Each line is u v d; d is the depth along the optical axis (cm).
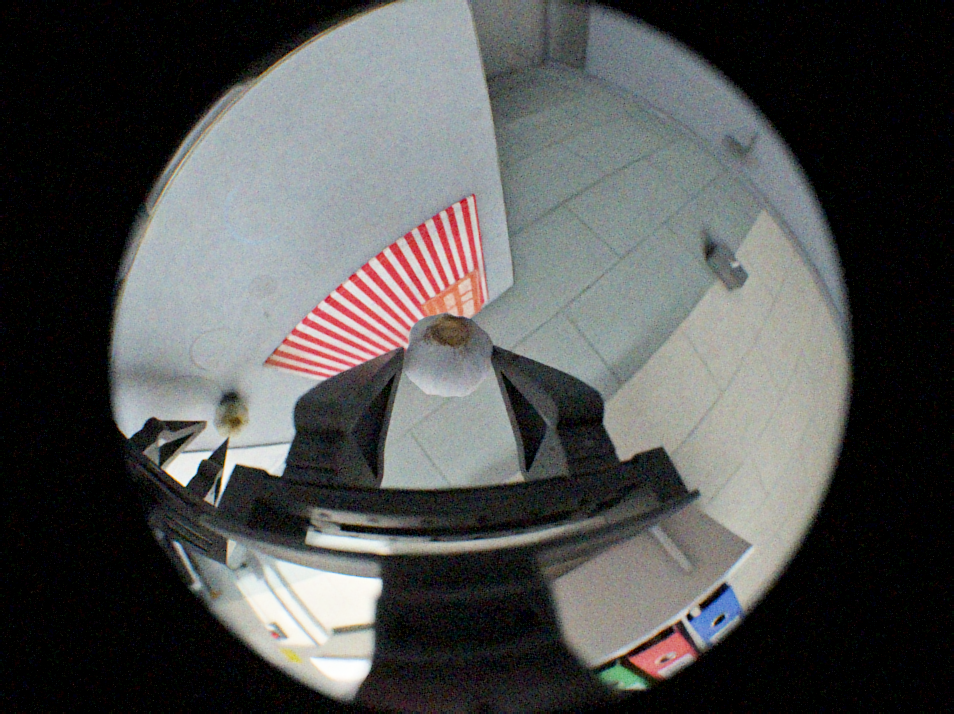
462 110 12.7
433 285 31.3
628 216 48.7
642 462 6.7
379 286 24.5
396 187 16.1
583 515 7.5
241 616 50.2
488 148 17.5
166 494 5.9
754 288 40.1
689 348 42.5
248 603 50.5
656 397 42.6
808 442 29.3
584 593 30.3
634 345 44.9
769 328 37.9
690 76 28.5
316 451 6.1
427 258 26.0
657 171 49.1
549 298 49.0
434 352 11.7
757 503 31.8
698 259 44.3
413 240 22.2
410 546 45.8
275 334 18.8
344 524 6.5
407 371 12.7
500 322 49.9
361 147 11.4
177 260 7.0
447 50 7.7
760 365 37.6
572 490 6.0
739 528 31.9
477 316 50.8
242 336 15.6
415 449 48.9
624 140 52.2
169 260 6.5
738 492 34.2
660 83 39.2
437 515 5.3
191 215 6.3
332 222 14.9
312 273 17.3
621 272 47.3
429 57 7.7
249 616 49.4
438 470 47.6
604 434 7.5
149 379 8.6
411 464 48.6
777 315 37.5
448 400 49.3
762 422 35.5
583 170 52.4
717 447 37.9
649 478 6.2
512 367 11.3
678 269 45.0
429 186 18.0
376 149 12.2
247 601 50.7
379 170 13.8
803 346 33.9
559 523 7.5
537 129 57.1
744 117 25.1
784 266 37.8
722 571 14.9
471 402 48.5
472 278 36.1
